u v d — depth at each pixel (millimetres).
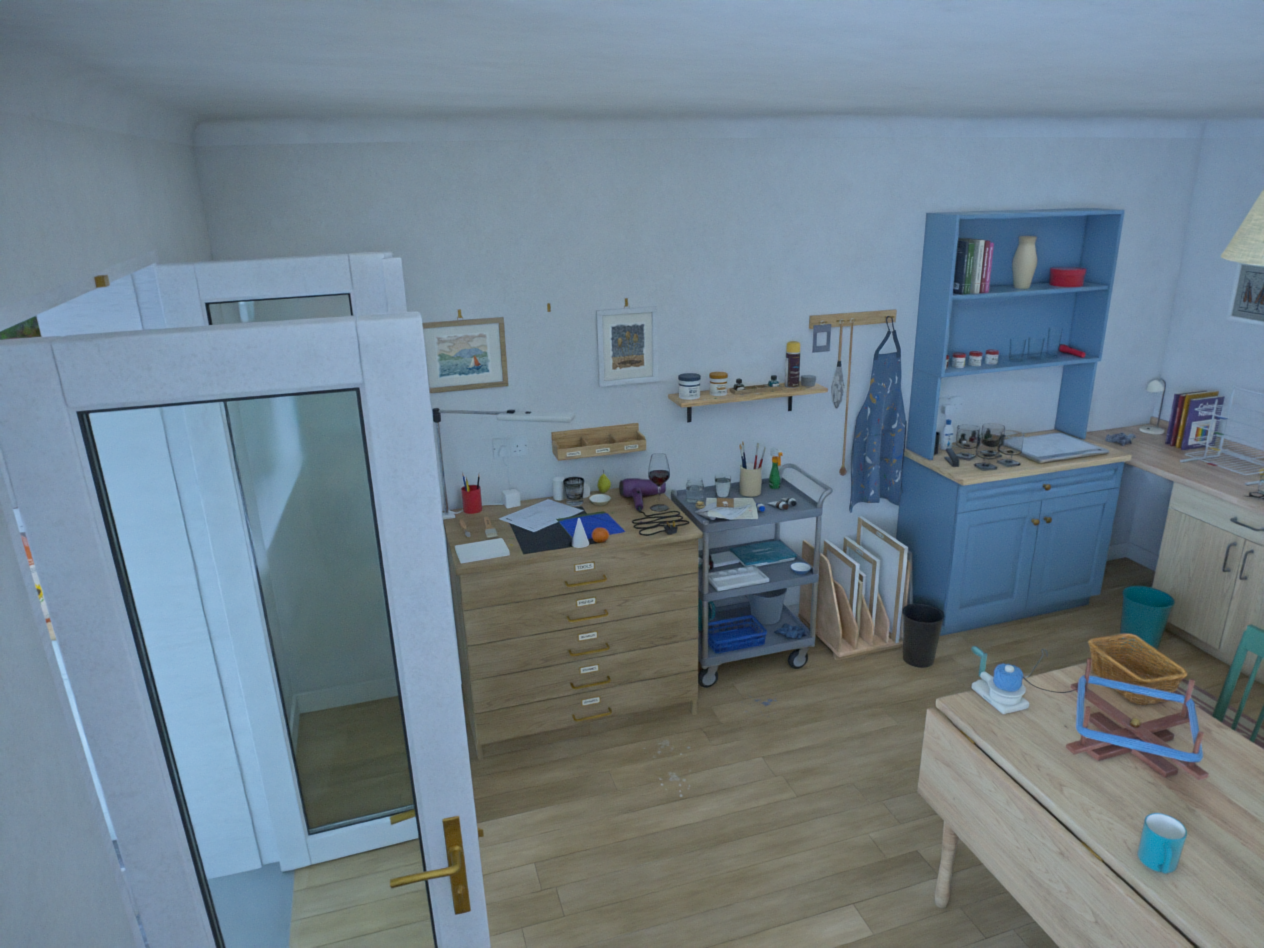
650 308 3570
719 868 2810
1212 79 2118
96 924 1281
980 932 2544
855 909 2639
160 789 1393
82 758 1319
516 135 3201
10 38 1162
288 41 1293
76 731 1310
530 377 3521
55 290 1456
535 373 3522
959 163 3813
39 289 1384
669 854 2873
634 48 1473
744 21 1219
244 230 3023
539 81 1981
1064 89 2400
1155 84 2255
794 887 2728
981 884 2717
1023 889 2123
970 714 2368
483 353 3422
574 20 1183
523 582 3143
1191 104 3037
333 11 1069
